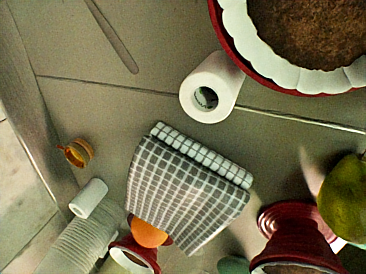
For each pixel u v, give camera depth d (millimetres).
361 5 100
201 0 194
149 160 250
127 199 327
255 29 132
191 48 225
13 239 373
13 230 370
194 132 286
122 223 532
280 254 232
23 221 387
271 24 122
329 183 218
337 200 198
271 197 301
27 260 410
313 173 254
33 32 289
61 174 442
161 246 527
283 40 125
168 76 254
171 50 234
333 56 120
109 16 236
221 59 183
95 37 258
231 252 425
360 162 202
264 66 128
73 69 301
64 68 307
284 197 292
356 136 210
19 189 368
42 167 392
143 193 288
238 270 379
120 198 460
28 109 342
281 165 265
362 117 198
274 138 248
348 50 115
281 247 258
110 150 375
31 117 350
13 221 367
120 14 230
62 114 371
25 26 288
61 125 391
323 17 107
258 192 305
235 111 248
